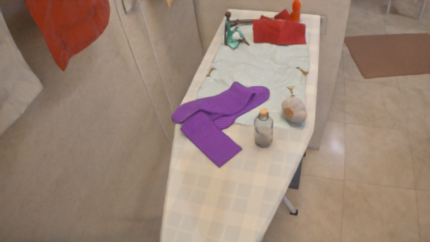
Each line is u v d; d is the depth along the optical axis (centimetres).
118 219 81.6
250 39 90.6
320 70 123.1
